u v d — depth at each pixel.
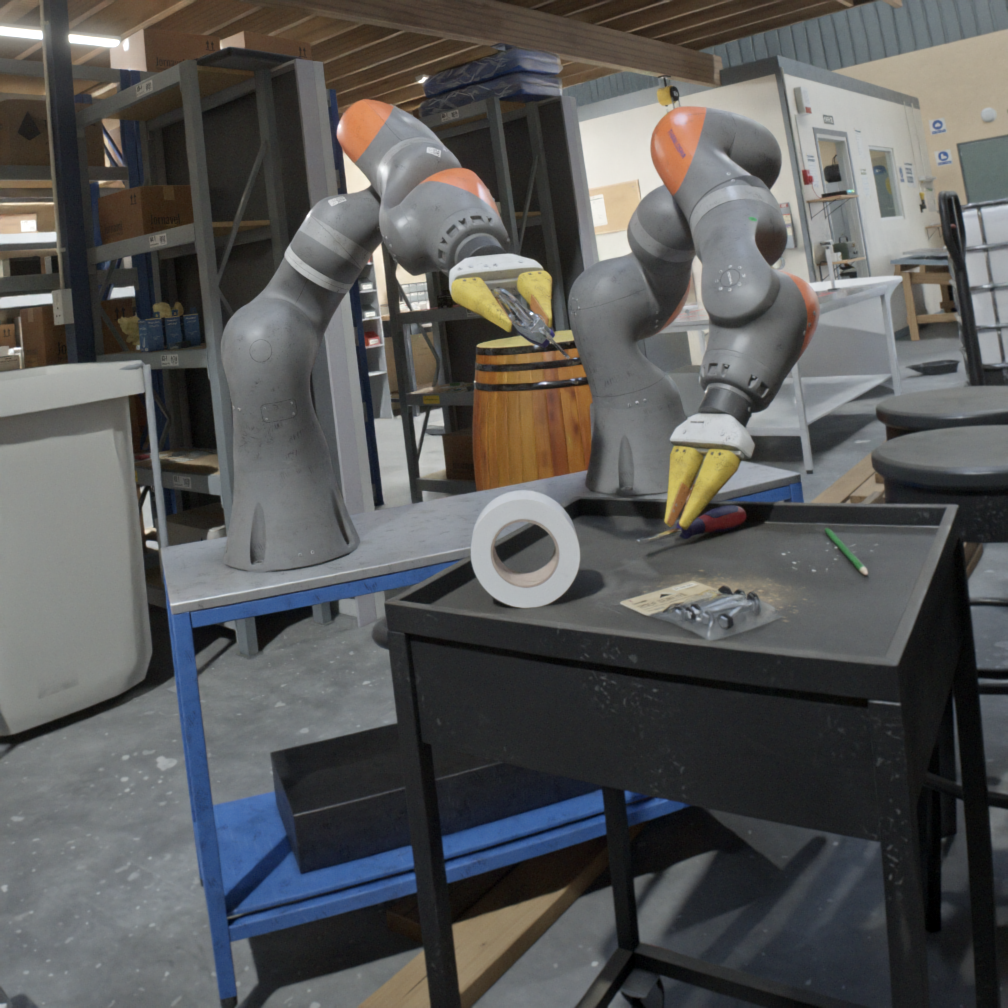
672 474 1.135
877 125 9.589
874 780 0.657
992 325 4.577
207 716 2.467
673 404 1.730
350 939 1.487
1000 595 2.499
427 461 5.883
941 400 1.813
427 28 5.208
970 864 0.947
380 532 1.651
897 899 0.633
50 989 1.414
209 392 3.748
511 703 0.866
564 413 2.740
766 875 1.497
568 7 6.230
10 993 1.407
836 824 0.673
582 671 0.819
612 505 1.264
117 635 2.589
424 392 4.714
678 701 0.761
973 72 10.709
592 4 6.096
